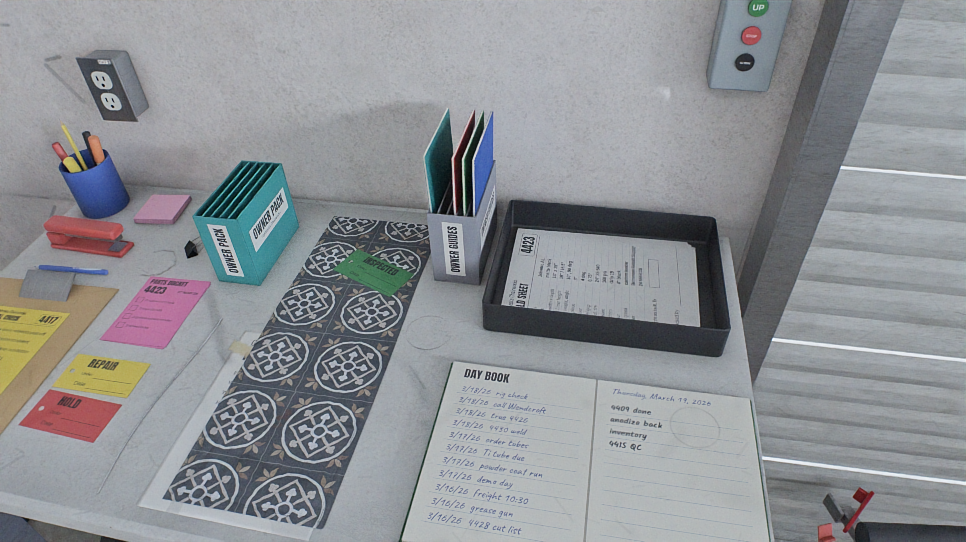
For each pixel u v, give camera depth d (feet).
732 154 3.109
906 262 3.118
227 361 2.843
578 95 3.065
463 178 2.783
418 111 3.296
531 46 2.948
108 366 2.841
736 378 2.671
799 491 4.461
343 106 3.363
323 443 2.497
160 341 2.947
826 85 2.526
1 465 2.460
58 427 2.592
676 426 2.458
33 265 3.417
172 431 2.566
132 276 3.316
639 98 3.013
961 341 3.363
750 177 3.173
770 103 2.901
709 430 2.438
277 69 3.289
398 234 3.498
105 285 3.269
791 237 3.034
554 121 3.183
